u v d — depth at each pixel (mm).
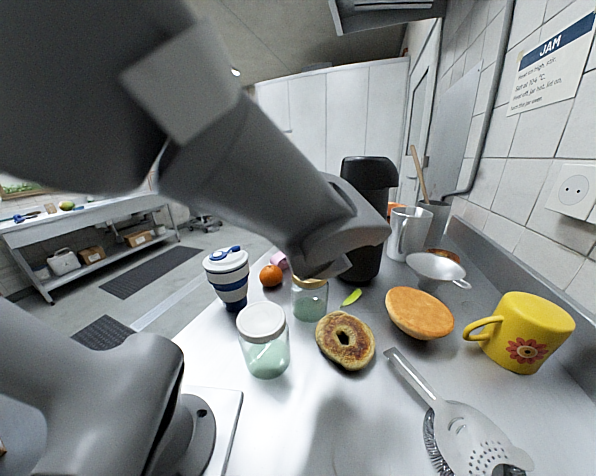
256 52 2589
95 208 1836
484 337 260
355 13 932
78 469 79
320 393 237
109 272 2165
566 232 261
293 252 130
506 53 405
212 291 1790
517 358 222
